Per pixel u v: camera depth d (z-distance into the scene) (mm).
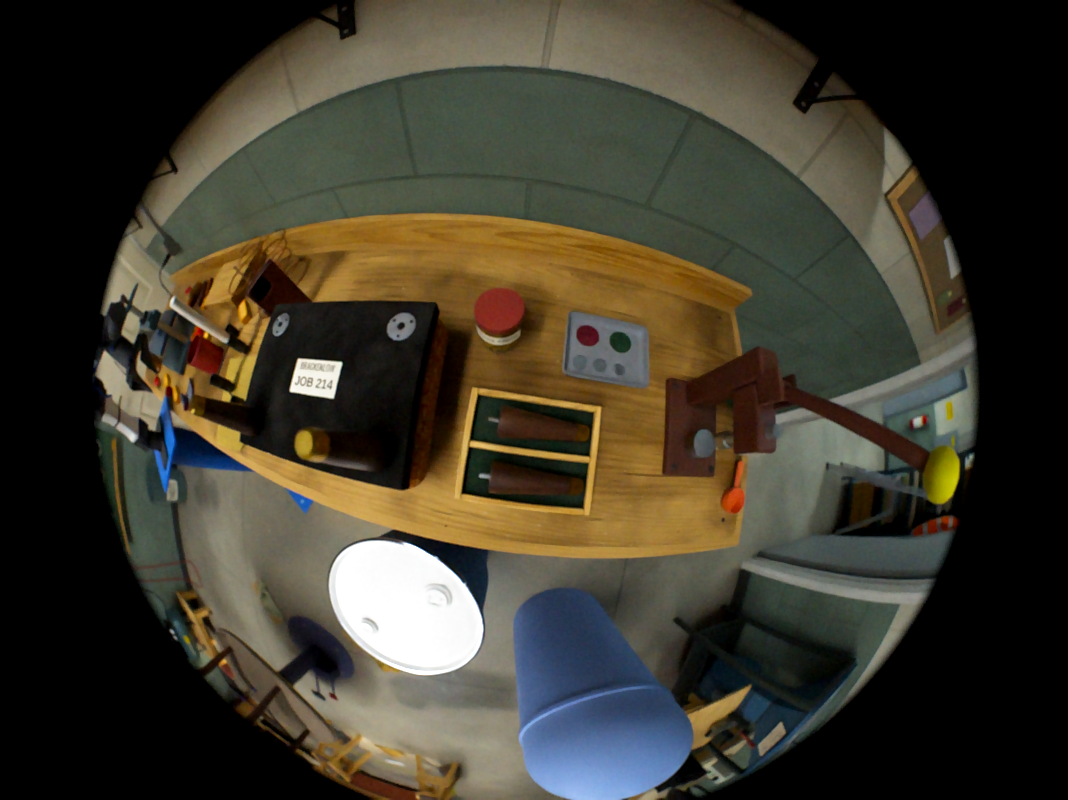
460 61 145
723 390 333
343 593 427
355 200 383
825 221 224
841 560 585
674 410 424
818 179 162
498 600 1046
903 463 1158
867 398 592
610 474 408
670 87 153
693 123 196
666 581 1129
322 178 305
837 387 796
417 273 465
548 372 439
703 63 94
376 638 401
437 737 628
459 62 146
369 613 422
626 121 228
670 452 405
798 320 518
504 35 108
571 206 408
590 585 1104
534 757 189
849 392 713
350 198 375
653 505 401
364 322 322
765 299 500
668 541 386
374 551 475
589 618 797
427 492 374
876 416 1743
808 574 681
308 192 327
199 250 327
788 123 111
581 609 871
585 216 426
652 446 426
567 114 234
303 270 447
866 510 981
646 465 417
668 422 422
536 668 553
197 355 276
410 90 179
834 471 1415
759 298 506
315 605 870
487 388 423
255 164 189
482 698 832
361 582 446
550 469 398
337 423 285
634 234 445
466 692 838
